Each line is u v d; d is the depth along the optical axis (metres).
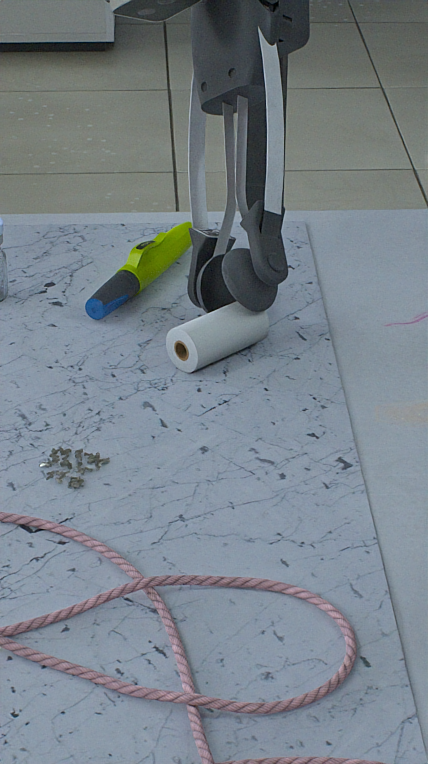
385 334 0.998
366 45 3.852
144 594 0.772
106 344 0.983
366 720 0.698
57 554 0.799
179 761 0.676
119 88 3.589
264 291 0.957
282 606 0.765
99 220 1.139
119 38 3.883
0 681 0.718
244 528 0.819
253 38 0.986
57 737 0.688
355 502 0.840
